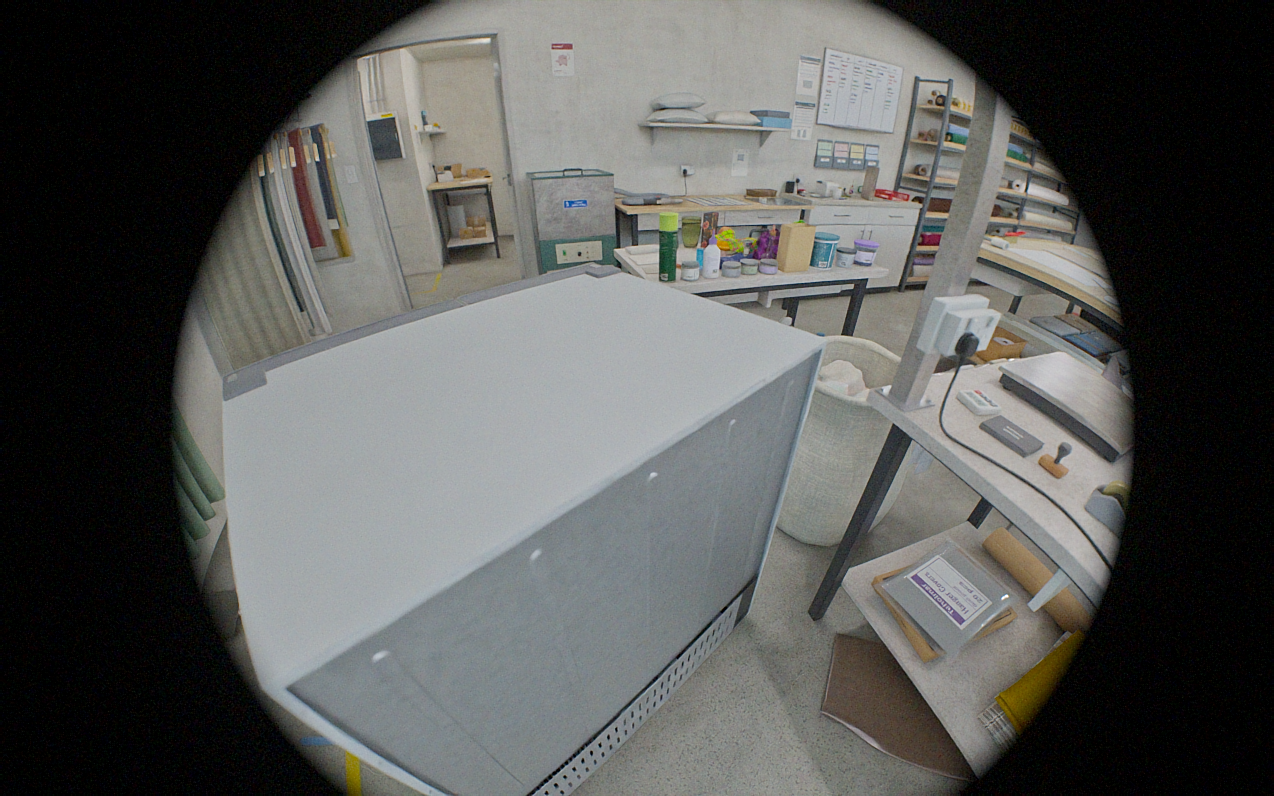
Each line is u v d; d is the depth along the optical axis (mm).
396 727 416
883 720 1084
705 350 733
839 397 1285
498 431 540
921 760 983
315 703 324
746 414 693
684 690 1190
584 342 757
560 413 574
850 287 3894
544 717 664
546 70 2586
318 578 354
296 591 341
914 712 1092
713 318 853
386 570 367
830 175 3663
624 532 579
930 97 3343
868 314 3627
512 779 686
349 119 2353
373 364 693
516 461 493
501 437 530
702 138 3167
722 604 1120
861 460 1379
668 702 1162
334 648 308
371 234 2822
